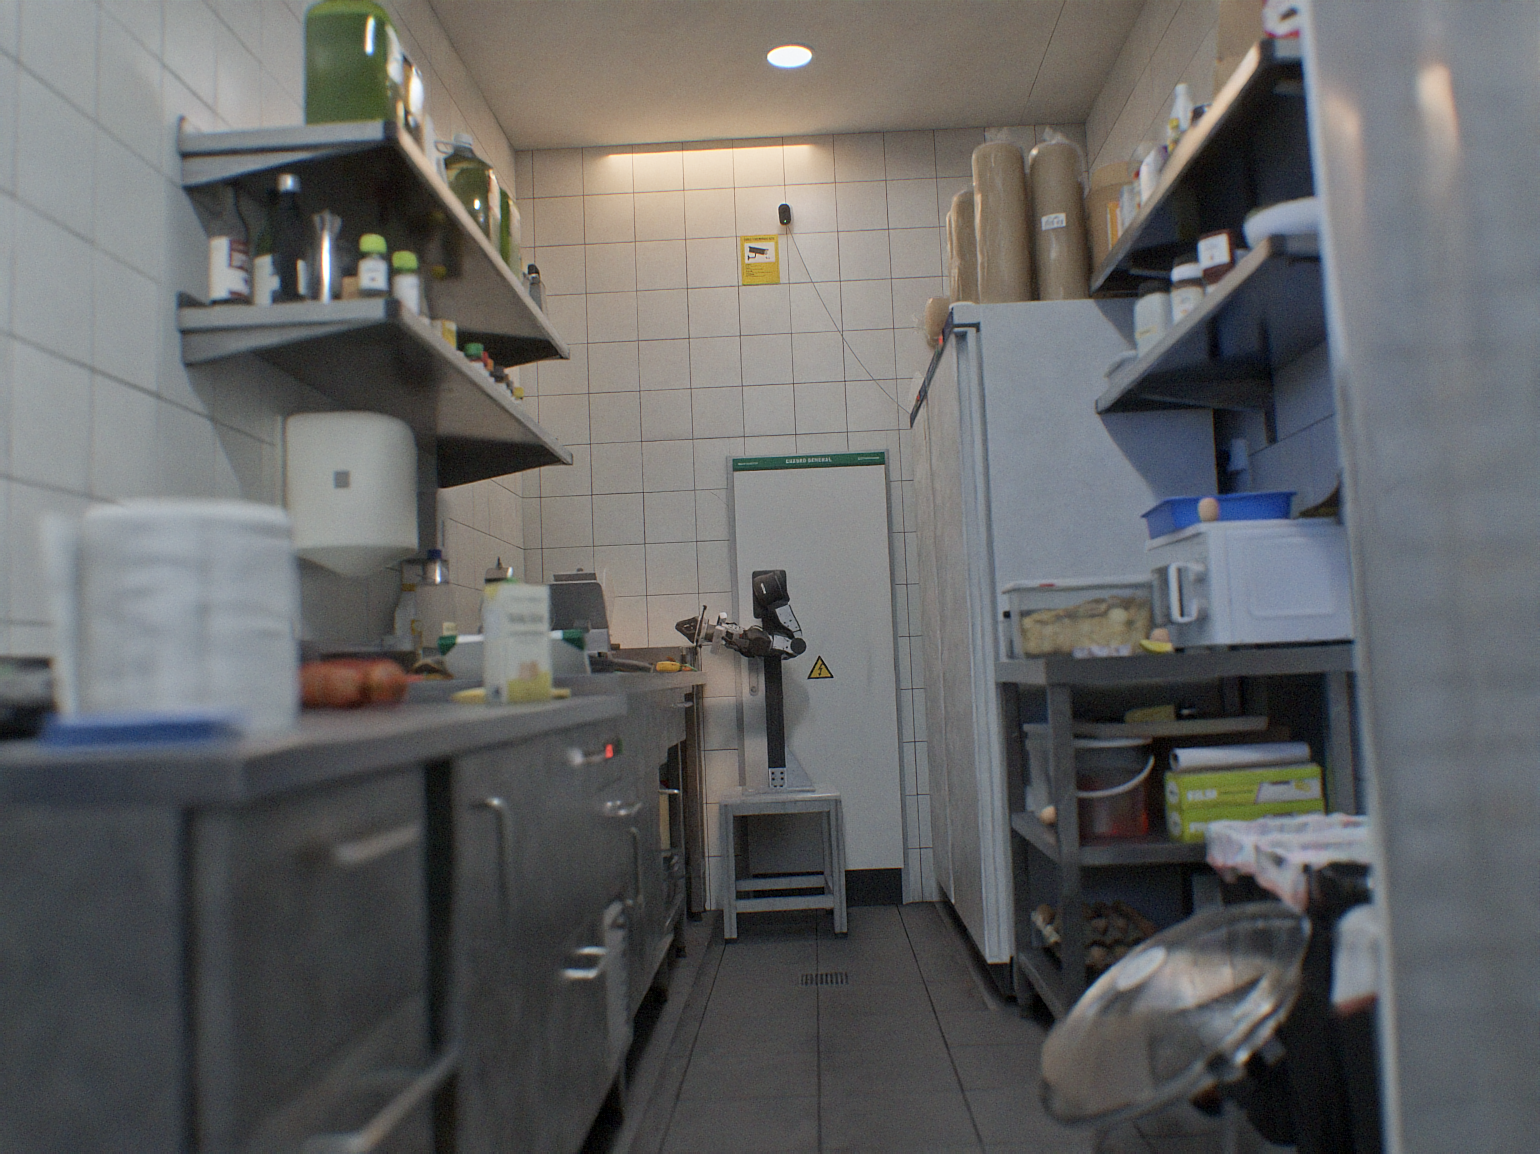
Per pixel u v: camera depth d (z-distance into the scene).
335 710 2.078
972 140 4.907
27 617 1.719
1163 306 2.889
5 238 1.701
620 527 4.813
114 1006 0.812
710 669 4.762
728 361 4.856
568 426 4.848
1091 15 4.074
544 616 1.977
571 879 1.974
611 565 4.801
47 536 1.043
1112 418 3.275
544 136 4.822
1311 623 2.554
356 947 1.050
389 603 3.239
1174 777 2.563
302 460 2.557
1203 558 2.601
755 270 4.881
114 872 0.820
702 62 4.290
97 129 1.942
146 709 1.032
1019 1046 2.859
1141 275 3.235
